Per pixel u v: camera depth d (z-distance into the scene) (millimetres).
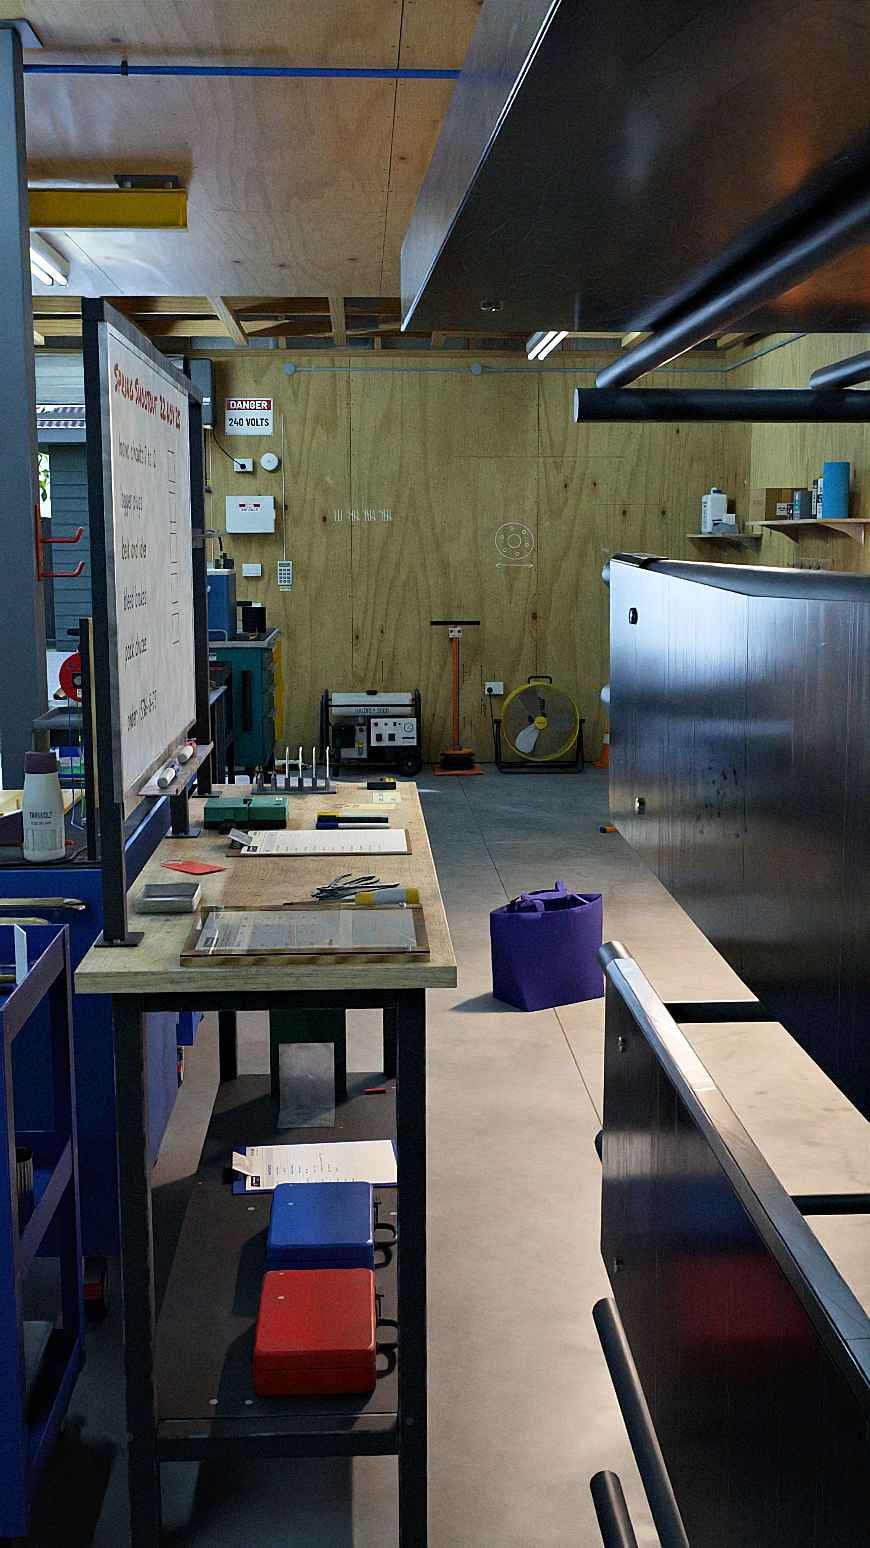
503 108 593
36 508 3608
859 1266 3087
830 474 7082
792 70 544
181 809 2889
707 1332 1089
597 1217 3313
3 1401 2031
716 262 920
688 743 1138
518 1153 3659
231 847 2768
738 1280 994
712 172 695
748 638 956
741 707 977
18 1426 2037
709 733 1068
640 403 1412
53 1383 2430
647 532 9883
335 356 9624
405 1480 2158
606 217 791
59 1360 2497
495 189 728
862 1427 746
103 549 2045
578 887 6461
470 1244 3187
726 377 9738
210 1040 4492
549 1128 3815
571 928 4791
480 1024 4635
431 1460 2439
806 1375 841
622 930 5748
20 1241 2056
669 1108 1216
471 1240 3205
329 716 9958
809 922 835
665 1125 1233
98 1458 2446
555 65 538
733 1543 1019
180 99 4003
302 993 2046
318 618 9860
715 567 1094
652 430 9789
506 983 4800
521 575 9884
